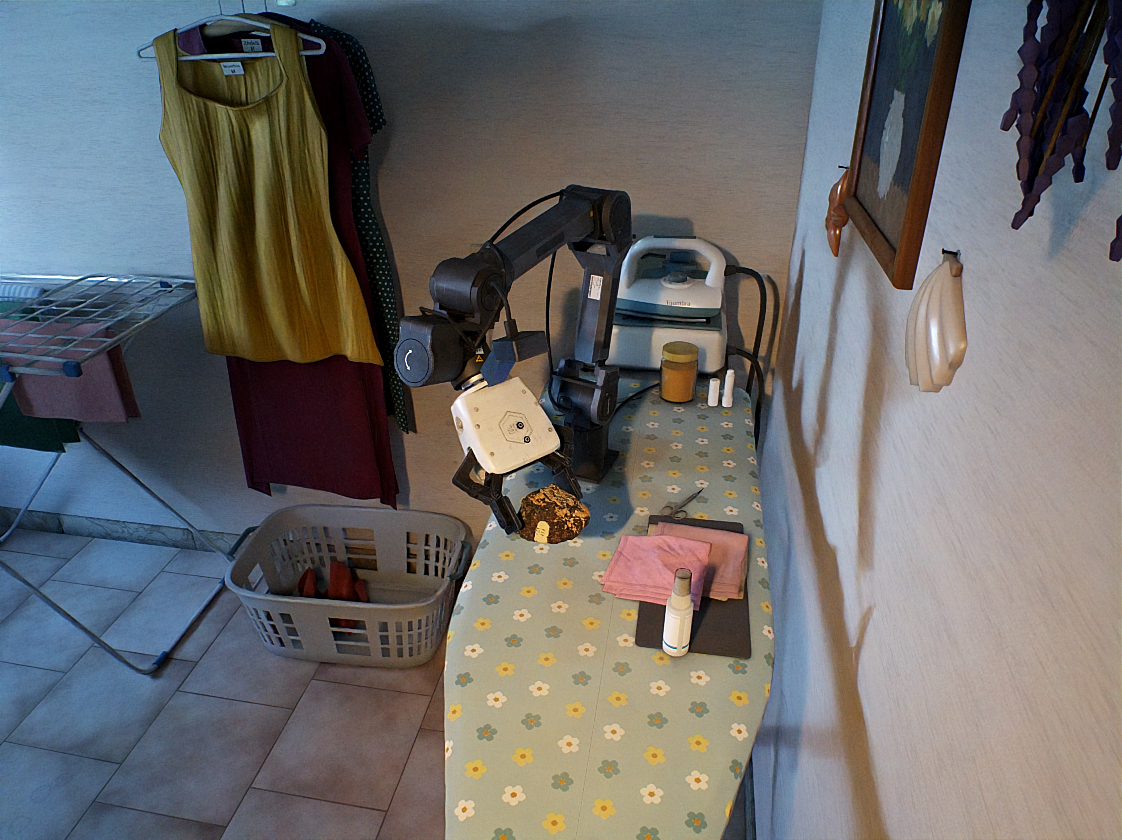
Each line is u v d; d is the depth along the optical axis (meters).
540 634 0.925
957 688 0.587
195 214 1.622
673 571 0.997
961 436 0.624
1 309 1.854
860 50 1.121
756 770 1.624
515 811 0.720
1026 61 0.300
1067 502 0.446
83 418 1.806
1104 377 0.416
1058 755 0.429
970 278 0.628
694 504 1.162
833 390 1.154
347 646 2.113
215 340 1.764
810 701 1.135
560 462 0.911
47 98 1.856
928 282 0.669
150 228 1.978
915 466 0.737
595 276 1.121
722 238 1.750
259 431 1.989
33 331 1.666
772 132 1.626
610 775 0.754
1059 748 0.429
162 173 1.901
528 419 0.893
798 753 1.189
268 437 1.989
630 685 0.855
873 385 0.920
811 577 1.210
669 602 0.869
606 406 1.170
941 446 0.669
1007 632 0.510
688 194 1.717
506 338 0.813
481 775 0.755
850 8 1.216
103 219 1.989
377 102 1.621
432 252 1.882
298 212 1.579
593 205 1.025
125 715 1.905
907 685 0.706
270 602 1.936
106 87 1.819
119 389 1.811
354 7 1.645
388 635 1.964
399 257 1.903
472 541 2.289
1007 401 0.540
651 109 1.646
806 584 1.246
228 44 1.560
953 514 0.628
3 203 2.015
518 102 1.684
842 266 1.153
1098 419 0.419
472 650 0.903
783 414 1.666
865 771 0.815
